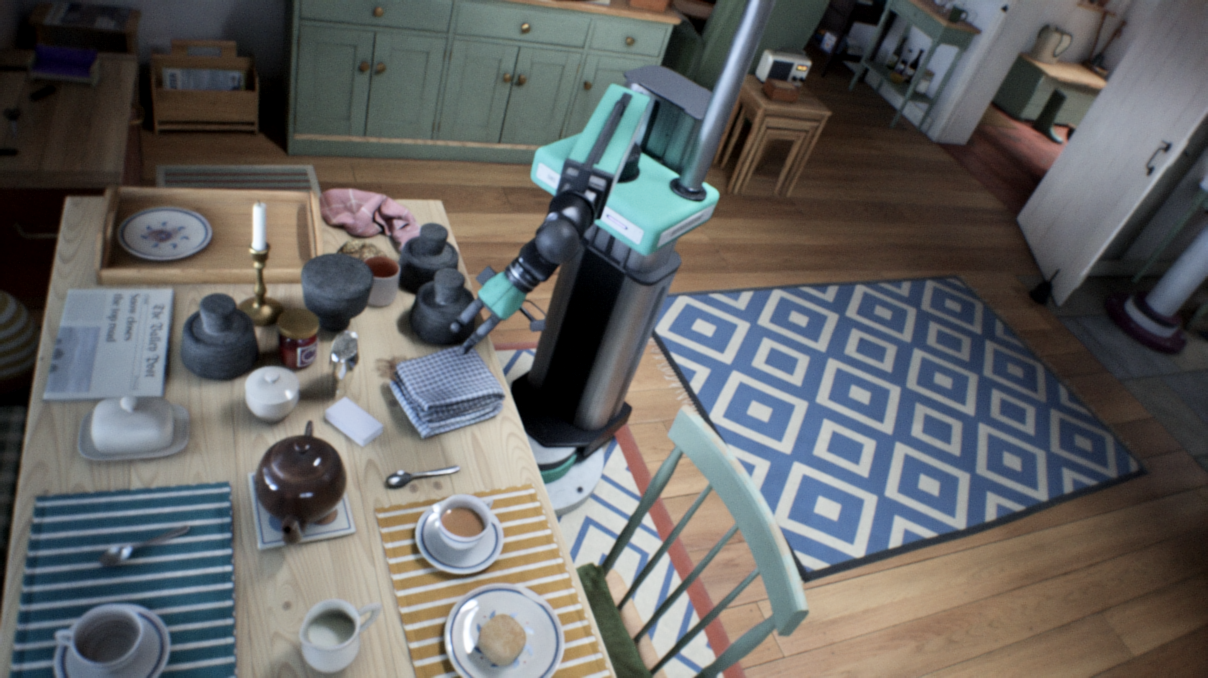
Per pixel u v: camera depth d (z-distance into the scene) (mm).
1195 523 3242
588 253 2141
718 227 3900
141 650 1074
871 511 2764
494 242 3310
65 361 1386
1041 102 6567
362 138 3438
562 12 3363
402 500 1390
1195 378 4190
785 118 3956
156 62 3127
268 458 1239
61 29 3072
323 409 1485
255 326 1587
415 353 1656
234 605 1168
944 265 4284
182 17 3225
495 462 1508
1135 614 2752
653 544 2411
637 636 1647
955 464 3076
